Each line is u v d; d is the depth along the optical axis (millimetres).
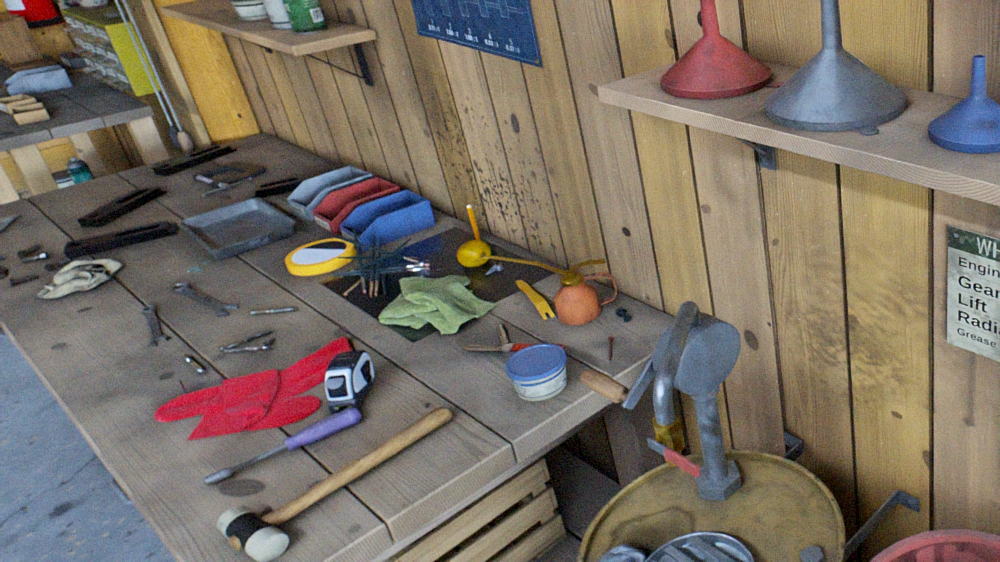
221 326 1579
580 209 1625
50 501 2224
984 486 1232
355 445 1263
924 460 1292
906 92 1011
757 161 1258
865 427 1349
